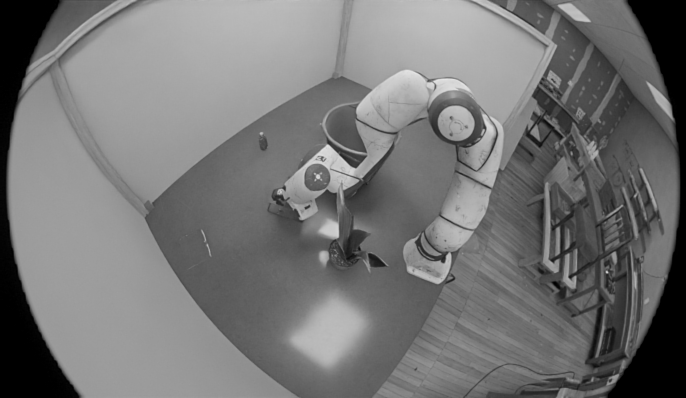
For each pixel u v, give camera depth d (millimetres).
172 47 535
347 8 1142
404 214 962
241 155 1046
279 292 712
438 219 551
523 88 855
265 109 1225
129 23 307
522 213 2094
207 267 712
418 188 1056
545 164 2822
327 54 1368
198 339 393
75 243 152
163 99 636
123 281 266
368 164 570
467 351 1220
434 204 1013
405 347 633
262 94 1131
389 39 1192
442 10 867
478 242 1820
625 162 1743
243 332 601
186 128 823
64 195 162
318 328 655
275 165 1034
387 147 521
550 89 3467
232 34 730
